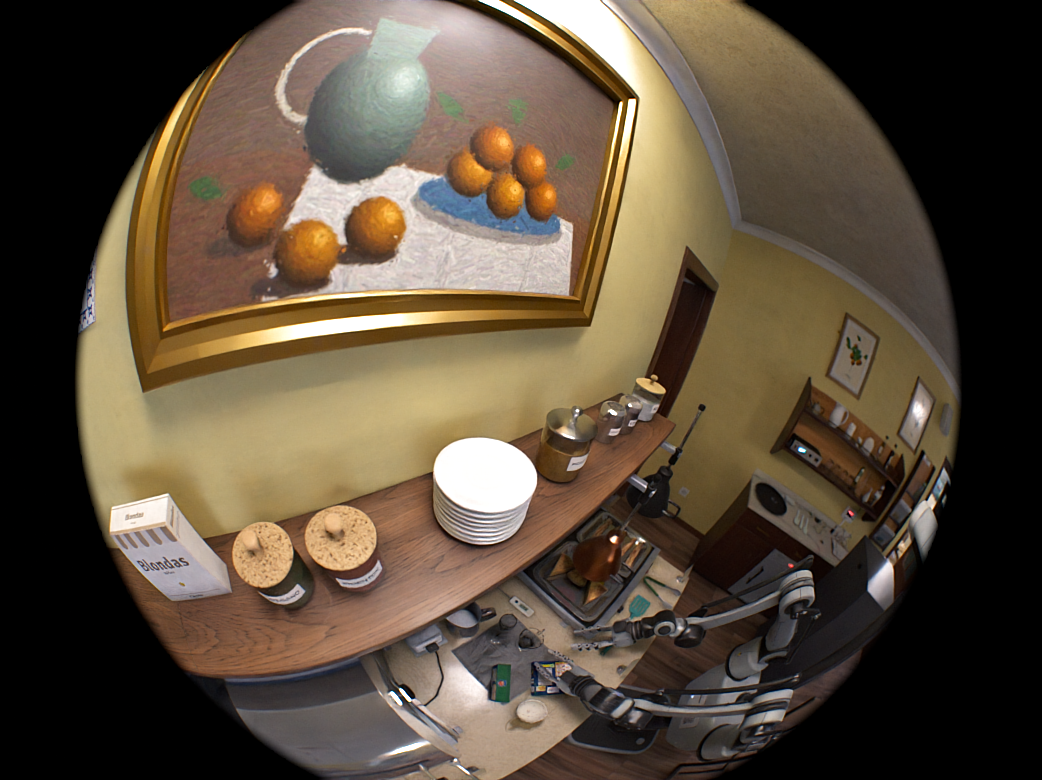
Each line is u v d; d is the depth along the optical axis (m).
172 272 0.090
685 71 0.319
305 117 0.117
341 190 0.194
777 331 1.417
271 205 0.150
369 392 0.337
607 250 0.489
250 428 0.227
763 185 0.760
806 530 1.033
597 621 0.690
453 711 0.367
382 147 0.194
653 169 0.520
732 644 0.977
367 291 0.265
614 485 0.541
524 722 0.358
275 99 0.077
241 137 0.079
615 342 0.766
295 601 0.184
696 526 2.085
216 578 0.125
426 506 0.413
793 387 1.371
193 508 0.163
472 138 0.248
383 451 0.394
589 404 0.832
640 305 0.780
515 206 0.342
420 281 0.310
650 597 0.821
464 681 0.478
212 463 0.189
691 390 2.039
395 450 0.410
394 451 0.409
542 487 0.507
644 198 0.550
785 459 1.445
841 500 0.971
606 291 0.614
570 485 0.524
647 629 0.485
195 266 0.112
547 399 0.649
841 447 1.021
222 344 0.158
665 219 0.668
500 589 0.813
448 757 0.127
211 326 0.145
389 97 0.158
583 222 0.445
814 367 1.213
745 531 1.356
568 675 0.405
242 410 0.213
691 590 1.545
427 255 0.299
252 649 0.092
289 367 0.245
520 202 0.344
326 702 0.133
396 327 0.292
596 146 0.369
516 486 0.380
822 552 0.815
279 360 0.233
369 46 0.093
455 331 0.351
